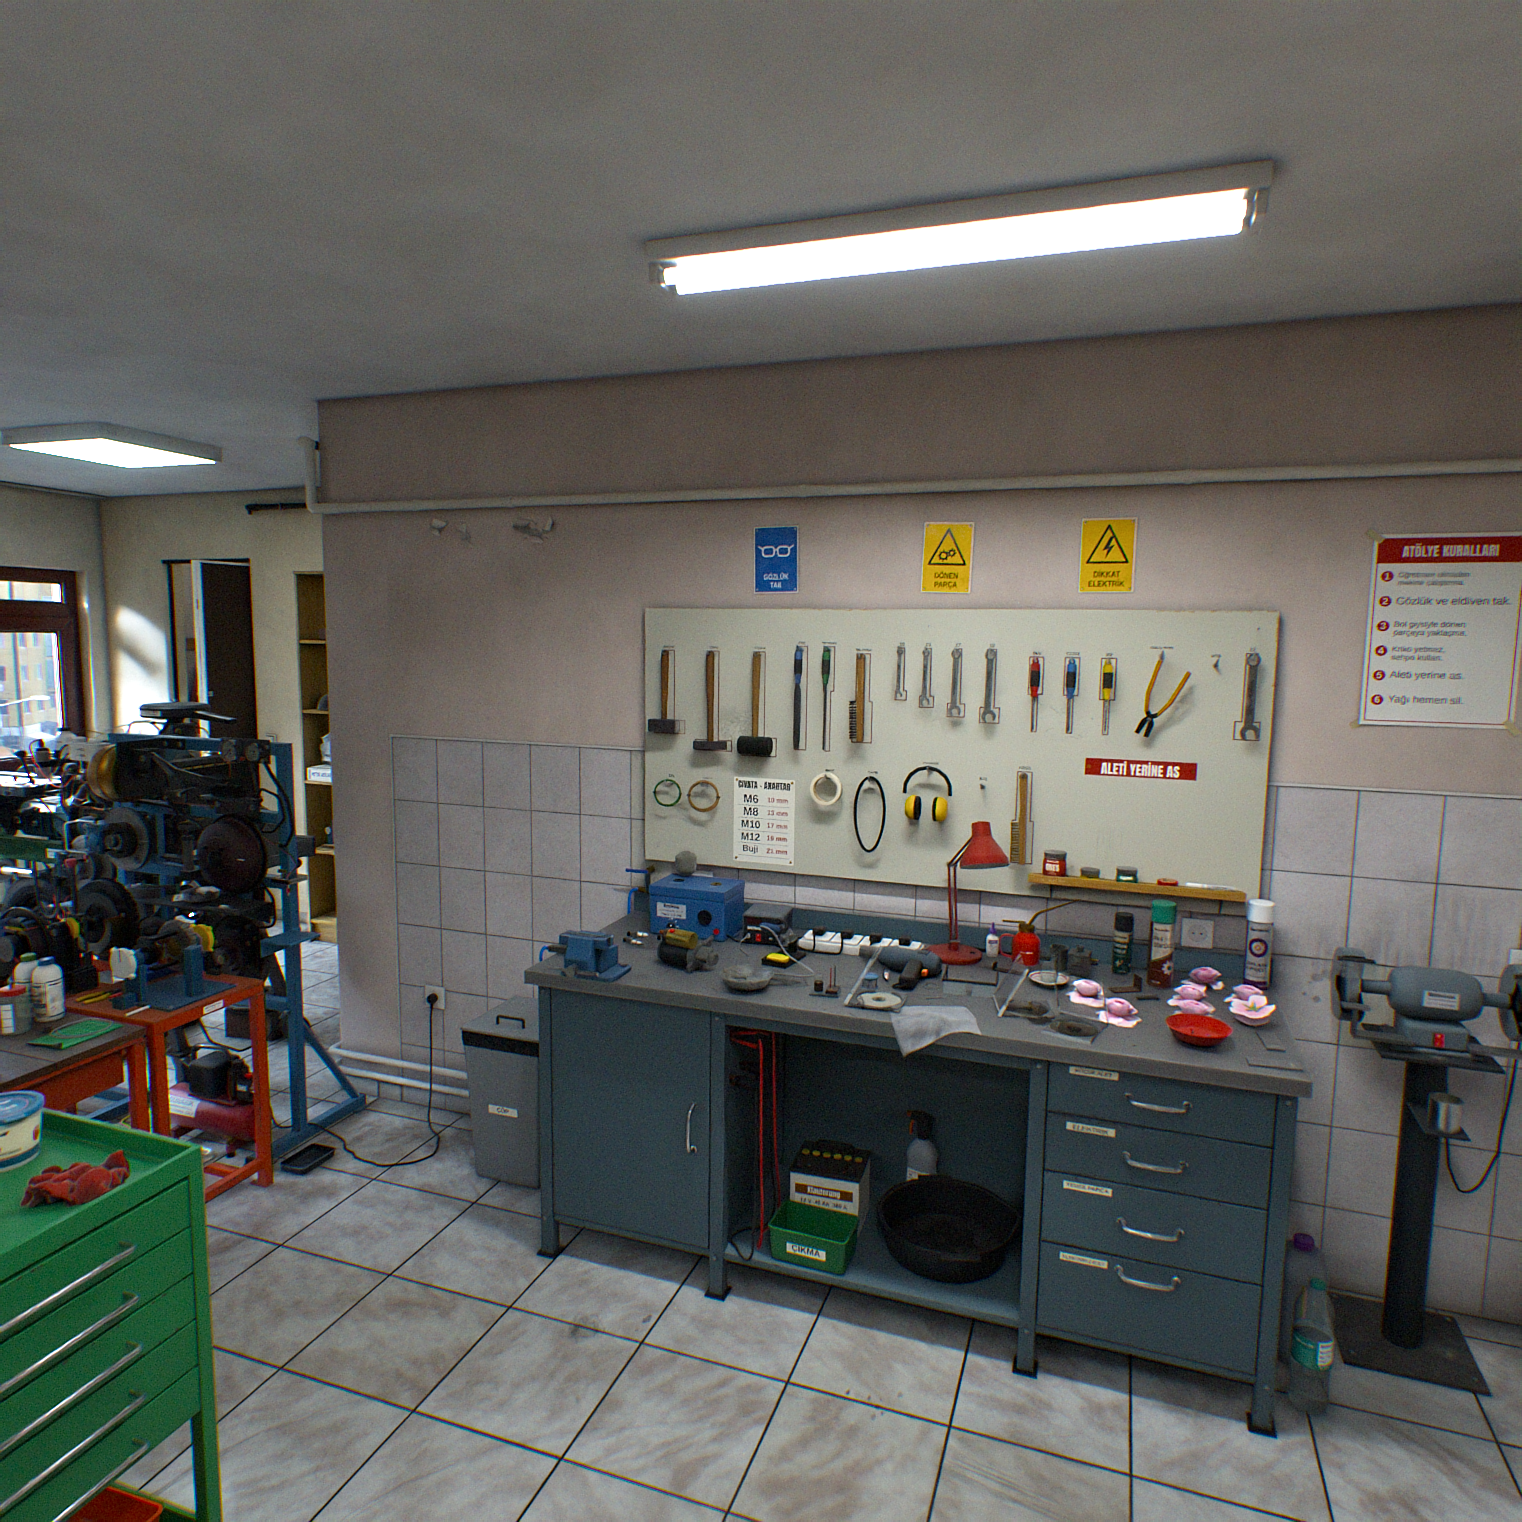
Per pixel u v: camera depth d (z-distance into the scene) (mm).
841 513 3141
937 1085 3100
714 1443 2311
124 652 6668
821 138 1740
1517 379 2531
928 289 2480
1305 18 1390
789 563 3210
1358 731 2731
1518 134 1695
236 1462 2239
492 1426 2351
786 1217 2893
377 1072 4003
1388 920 2755
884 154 1794
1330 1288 2901
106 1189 1615
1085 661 2915
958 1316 2760
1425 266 2286
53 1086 2693
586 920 3607
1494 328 2535
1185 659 2825
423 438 3620
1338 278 2368
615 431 3367
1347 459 2672
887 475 3081
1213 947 2914
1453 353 2569
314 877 6002
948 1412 2413
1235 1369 2372
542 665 3556
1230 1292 2358
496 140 1764
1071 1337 2506
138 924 3377
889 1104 3159
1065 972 2892
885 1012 2589
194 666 7319
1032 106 1627
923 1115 3058
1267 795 2823
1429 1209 2594
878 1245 2855
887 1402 2442
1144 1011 2622
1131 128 1692
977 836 2793
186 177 1925
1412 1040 2534
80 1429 1552
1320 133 1700
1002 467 2966
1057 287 2454
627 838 3516
